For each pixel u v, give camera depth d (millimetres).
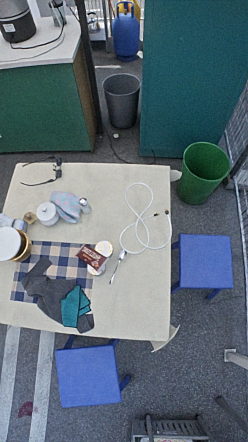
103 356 940
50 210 827
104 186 941
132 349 1339
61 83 1221
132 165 975
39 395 1236
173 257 1549
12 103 1360
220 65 1018
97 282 800
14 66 1074
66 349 956
